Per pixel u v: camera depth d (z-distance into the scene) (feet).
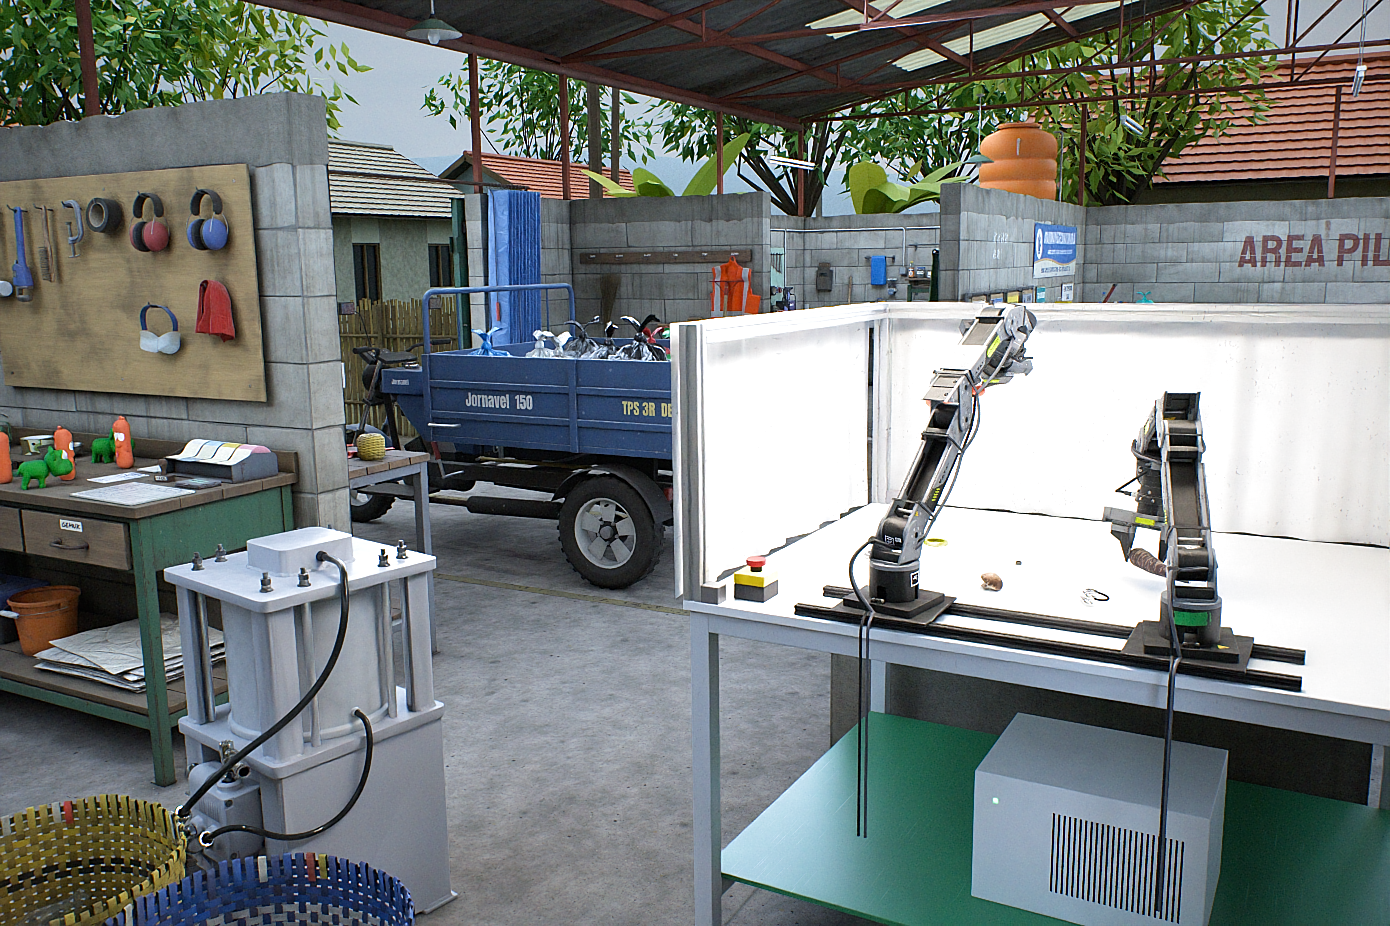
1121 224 40.877
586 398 17.042
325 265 12.056
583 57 31.109
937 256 28.432
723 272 29.752
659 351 17.294
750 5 31.171
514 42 30.517
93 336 13.335
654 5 29.753
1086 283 41.756
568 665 14.287
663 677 13.826
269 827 7.984
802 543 9.003
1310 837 8.301
